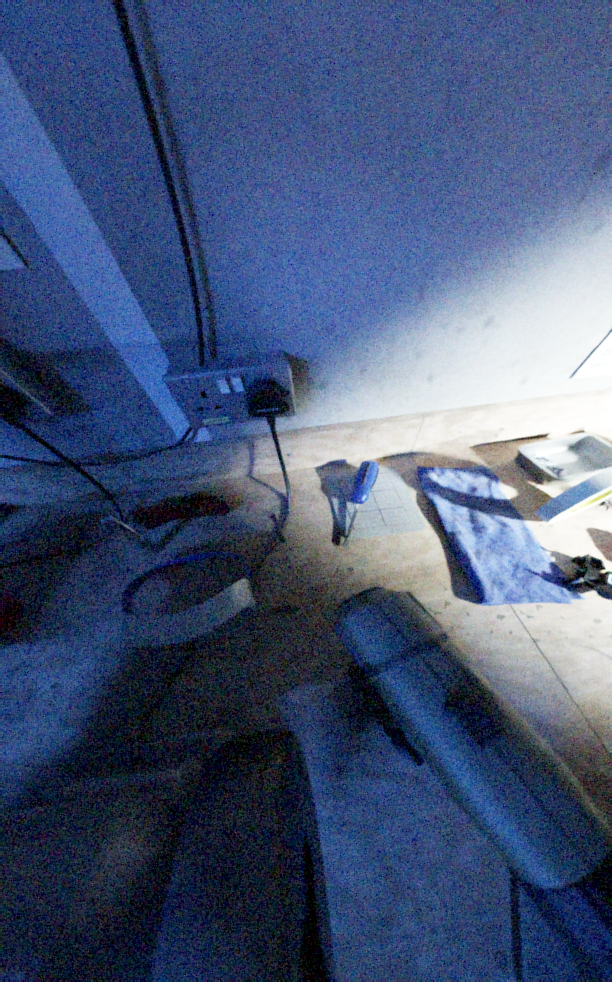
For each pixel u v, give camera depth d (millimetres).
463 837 253
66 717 326
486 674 327
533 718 300
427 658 155
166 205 233
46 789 289
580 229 286
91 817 170
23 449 436
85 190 220
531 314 358
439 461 542
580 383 475
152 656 360
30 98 184
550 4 180
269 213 246
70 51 172
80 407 386
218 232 252
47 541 481
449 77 198
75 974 119
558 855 114
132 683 343
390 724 259
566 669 325
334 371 391
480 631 355
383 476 522
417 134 218
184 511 478
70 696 338
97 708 329
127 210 233
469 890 235
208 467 509
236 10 168
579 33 190
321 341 351
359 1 171
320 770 285
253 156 217
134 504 521
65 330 303
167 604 401
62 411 388
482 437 543
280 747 180
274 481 536
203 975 100
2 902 135
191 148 210
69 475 478
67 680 349
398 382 422
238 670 345
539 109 216
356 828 260
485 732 131
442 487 498
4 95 181
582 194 263
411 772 281
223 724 313
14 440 419
